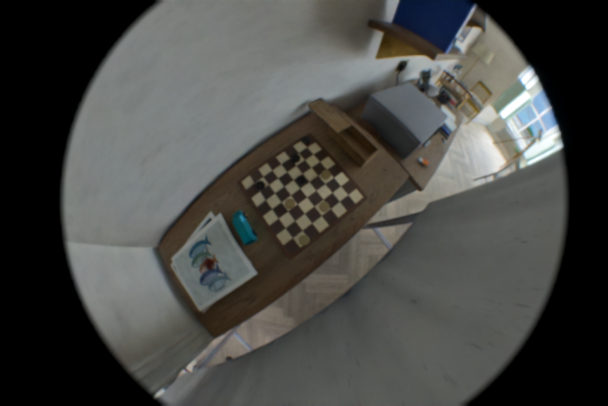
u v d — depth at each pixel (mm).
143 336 111
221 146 366
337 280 1155
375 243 1236
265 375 190
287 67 290
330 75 406
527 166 94
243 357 308
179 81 145
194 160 322
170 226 400
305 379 149
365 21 230
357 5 167
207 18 79
